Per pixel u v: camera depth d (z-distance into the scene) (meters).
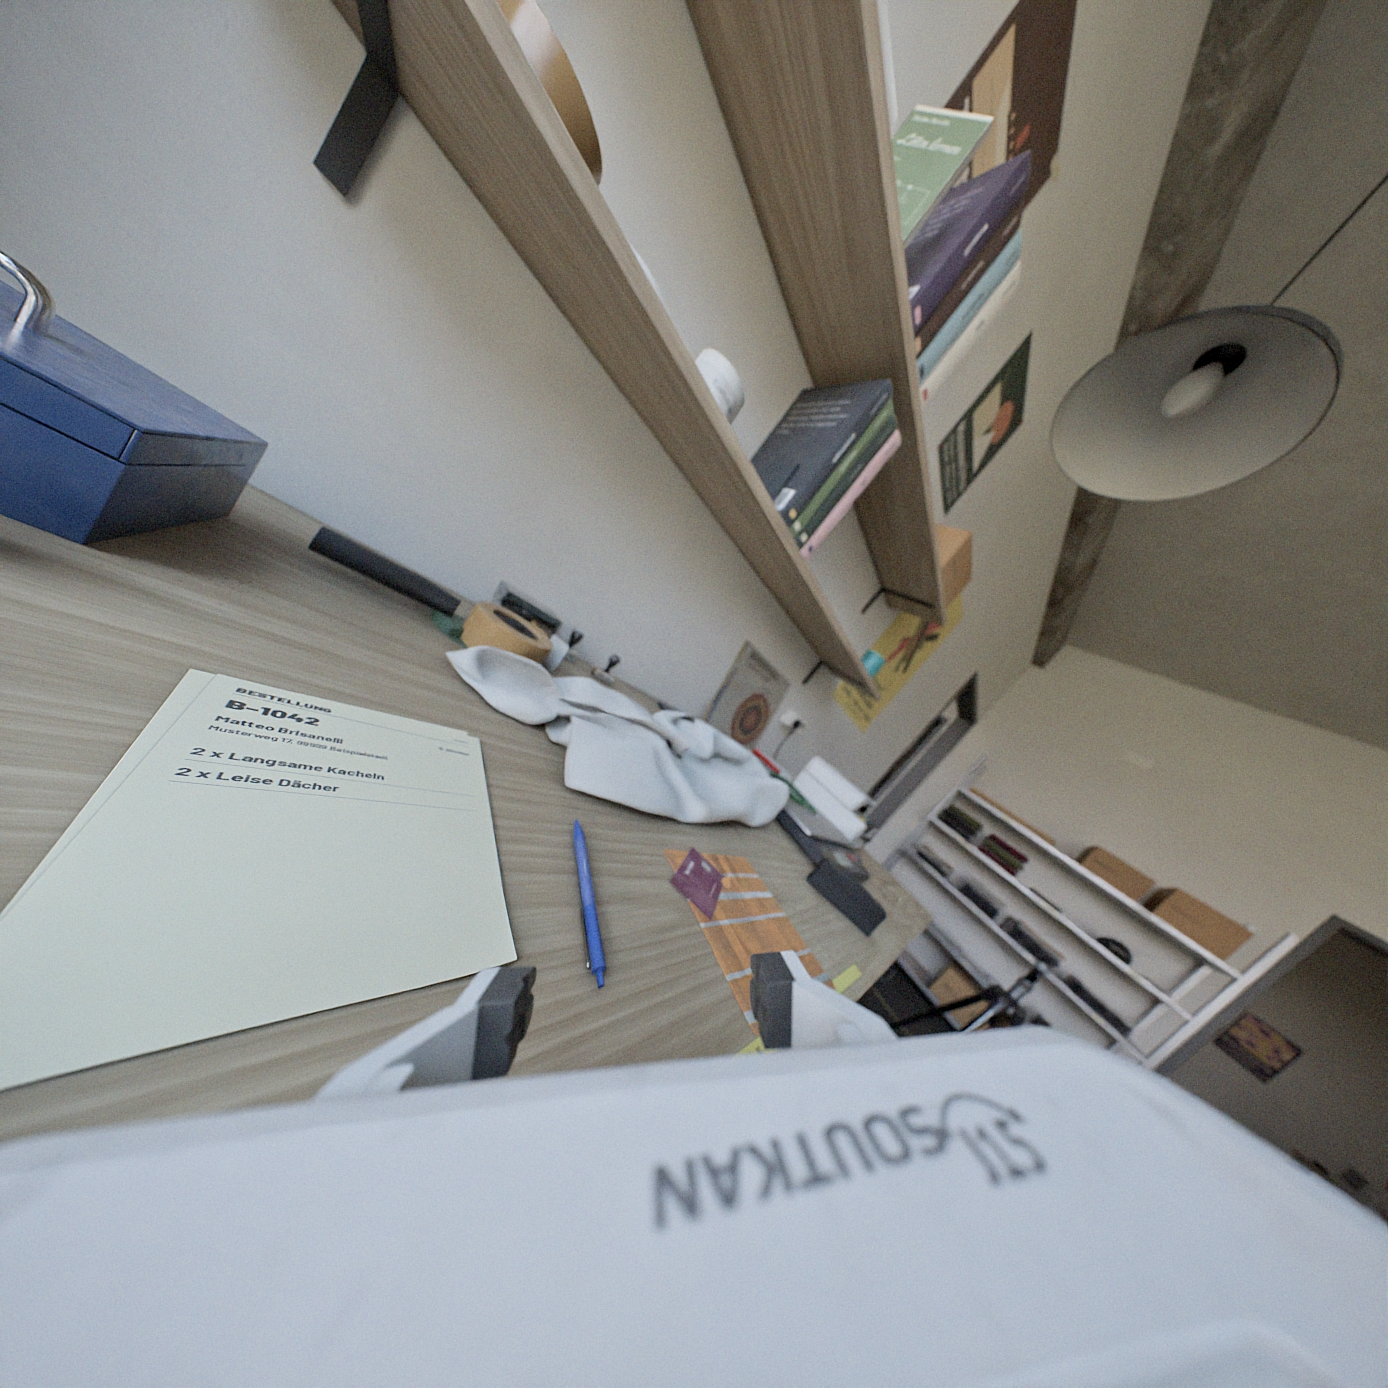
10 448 0.202
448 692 0.356
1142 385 0.770
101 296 0.352
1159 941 2.419
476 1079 0.087
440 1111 0.055
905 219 0.519
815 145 0.464
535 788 0.323
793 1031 0.099
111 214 0.337
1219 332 0.660
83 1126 0.094
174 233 0.355
